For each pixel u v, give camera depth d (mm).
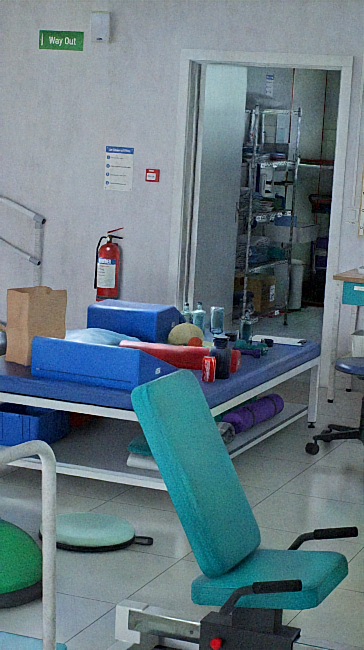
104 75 9792
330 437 7620
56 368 6642
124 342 7203
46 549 3297
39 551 5331
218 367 6873
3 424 6879
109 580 5449
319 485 6993
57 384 6594
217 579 4327
